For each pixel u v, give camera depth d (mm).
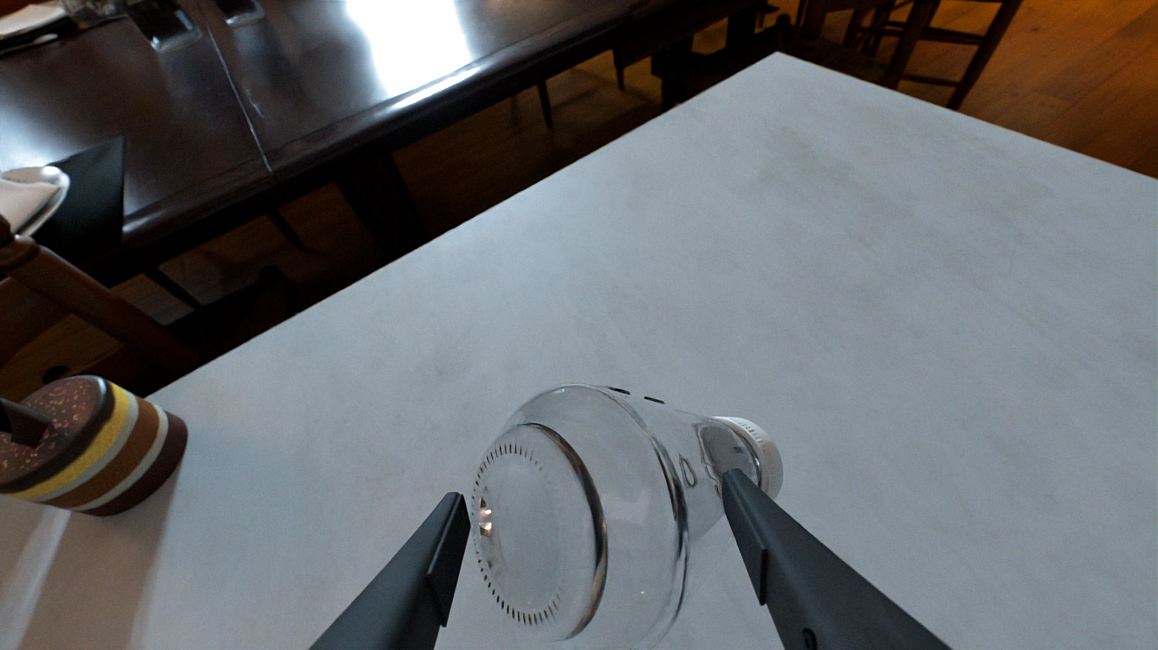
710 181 480
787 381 333
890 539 265
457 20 745
